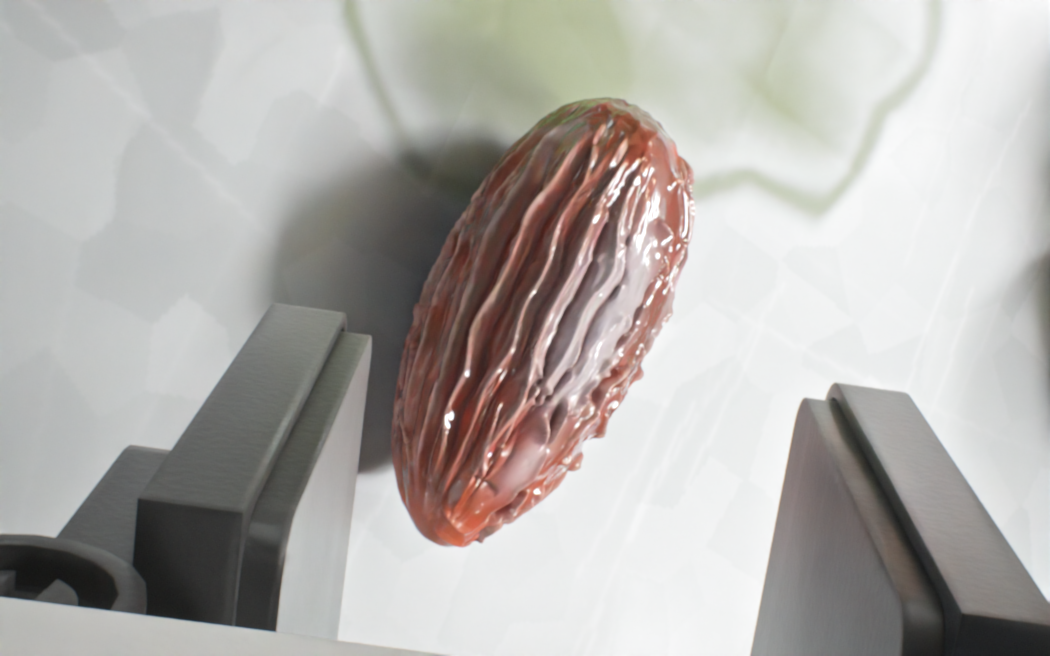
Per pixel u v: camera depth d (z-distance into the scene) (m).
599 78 0.198
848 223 0.221
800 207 0.216
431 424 0.170
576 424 0.172
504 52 0.191
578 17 0.196
